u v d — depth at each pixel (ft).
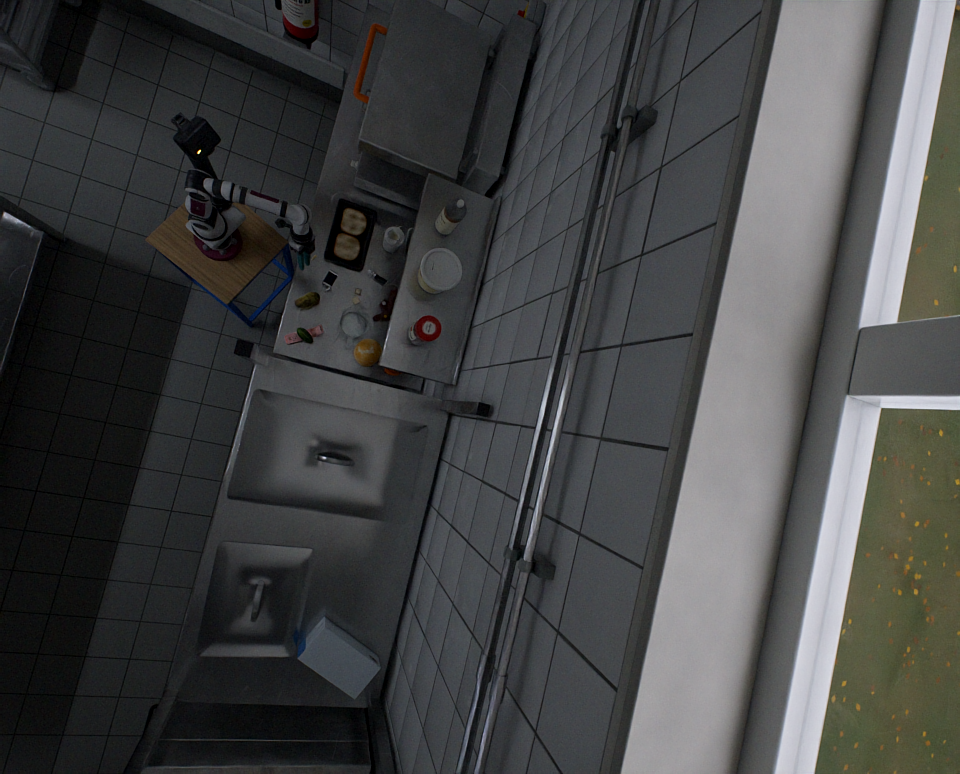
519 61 5.368
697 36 2.484
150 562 8.195
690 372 1.928
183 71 8.244
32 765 7.698
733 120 2.071
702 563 1.844
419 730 3.729
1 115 7.443
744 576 1.916
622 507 2.115
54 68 7.653
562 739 2.107
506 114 5.326
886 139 1.994
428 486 4.962
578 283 2.791
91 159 7.832
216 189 4.468
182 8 7.474
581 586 2.253
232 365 8.566
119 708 8.079
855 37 2.081
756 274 1.913
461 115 5.595
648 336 2.245
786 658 1.856
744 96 2.033
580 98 3.845
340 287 6.399
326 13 6.984
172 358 8.256
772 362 1.949
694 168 2.235
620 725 1.787
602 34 3.738
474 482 3.943
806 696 1.849
